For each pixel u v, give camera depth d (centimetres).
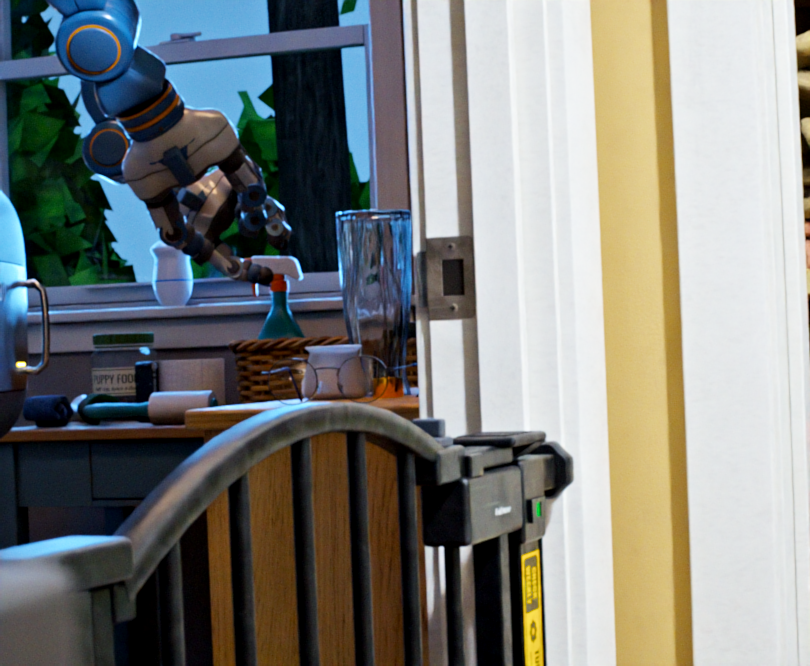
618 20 143.3
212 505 194.2
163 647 82.2
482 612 121.6
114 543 75.5
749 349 139.0
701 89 139.8
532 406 136.1
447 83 138.0
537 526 126.7
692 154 140.0
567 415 135.8
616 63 143.4
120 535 79.8
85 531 366.9
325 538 190.2
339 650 189.9
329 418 96.7
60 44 171.2
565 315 135.8
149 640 362.7
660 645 142.7
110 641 76.1
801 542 142.9
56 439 319.2
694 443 140.1
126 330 362.2
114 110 175.4
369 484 188.7
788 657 139.6
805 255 149.6
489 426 136.0
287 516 191.5
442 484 111.7
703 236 139.8
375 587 188.6
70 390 367.6
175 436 312.0
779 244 141.8
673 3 140.3
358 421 100.2
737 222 139.1
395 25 344.0
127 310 359.9
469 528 114.3
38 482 322.9
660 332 142.5
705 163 139.7
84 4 169.7
